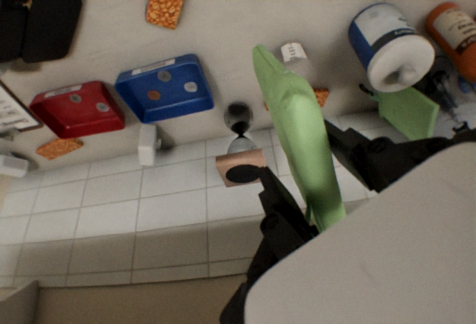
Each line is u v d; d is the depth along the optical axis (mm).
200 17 387
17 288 479
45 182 669
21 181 692
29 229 600
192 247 499
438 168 77
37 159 649
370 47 360
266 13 388
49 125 511
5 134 545
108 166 651
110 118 543
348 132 142
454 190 68
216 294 453
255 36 419
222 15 387
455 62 353
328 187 139
